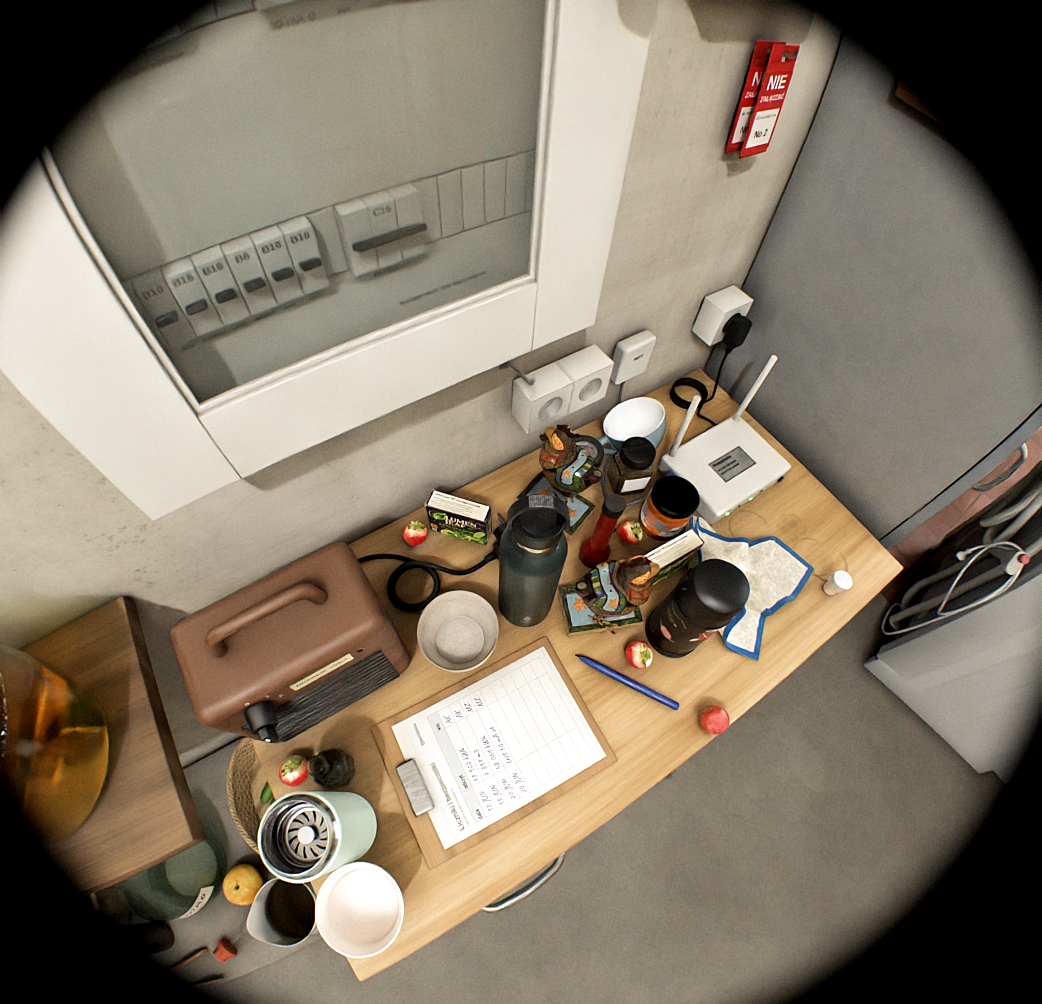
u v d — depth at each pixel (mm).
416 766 562
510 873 516
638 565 532
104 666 491
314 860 417
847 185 559
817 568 710
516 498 761
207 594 629
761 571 681
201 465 336
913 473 658
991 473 1865
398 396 394
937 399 585
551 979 1063
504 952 1094
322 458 561
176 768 457
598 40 254
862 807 1256
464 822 538
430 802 542
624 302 647
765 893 1156
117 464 296
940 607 1202
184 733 906
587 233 370
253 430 340
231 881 869
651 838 1232
